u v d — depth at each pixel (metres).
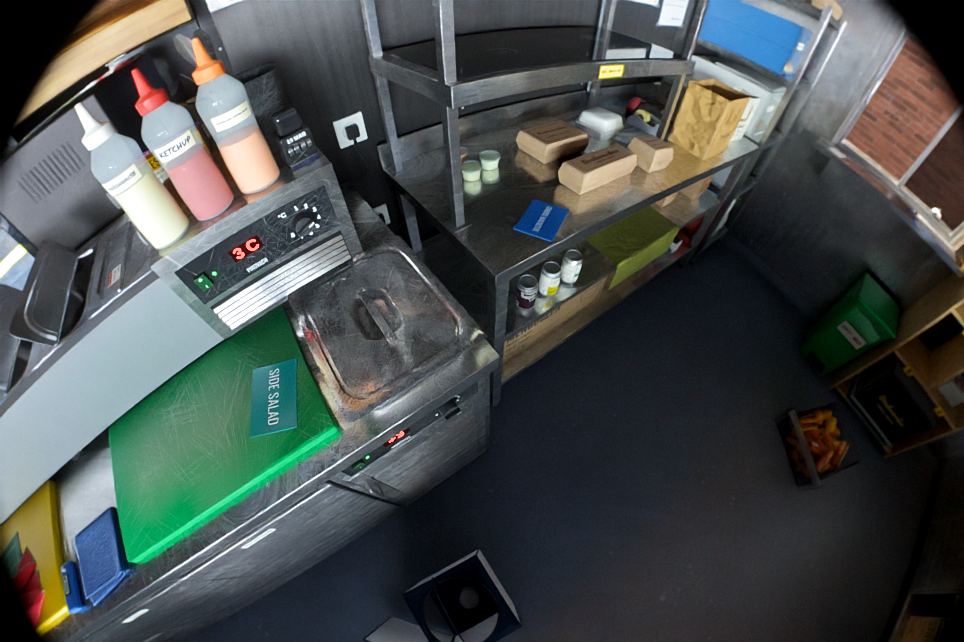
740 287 1.924
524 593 1.147
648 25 1.002
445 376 0.600
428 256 1.217
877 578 1.010
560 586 1.158
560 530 1.267
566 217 0.816
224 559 0.542
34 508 0.376
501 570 1.190
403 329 0.572
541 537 1.254
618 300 1.575
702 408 1.521
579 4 0.808
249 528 0.481
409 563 1.194
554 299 1.127
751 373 1.617
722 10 0.944
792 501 1.271
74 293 0.465
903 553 1.042
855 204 1.220
